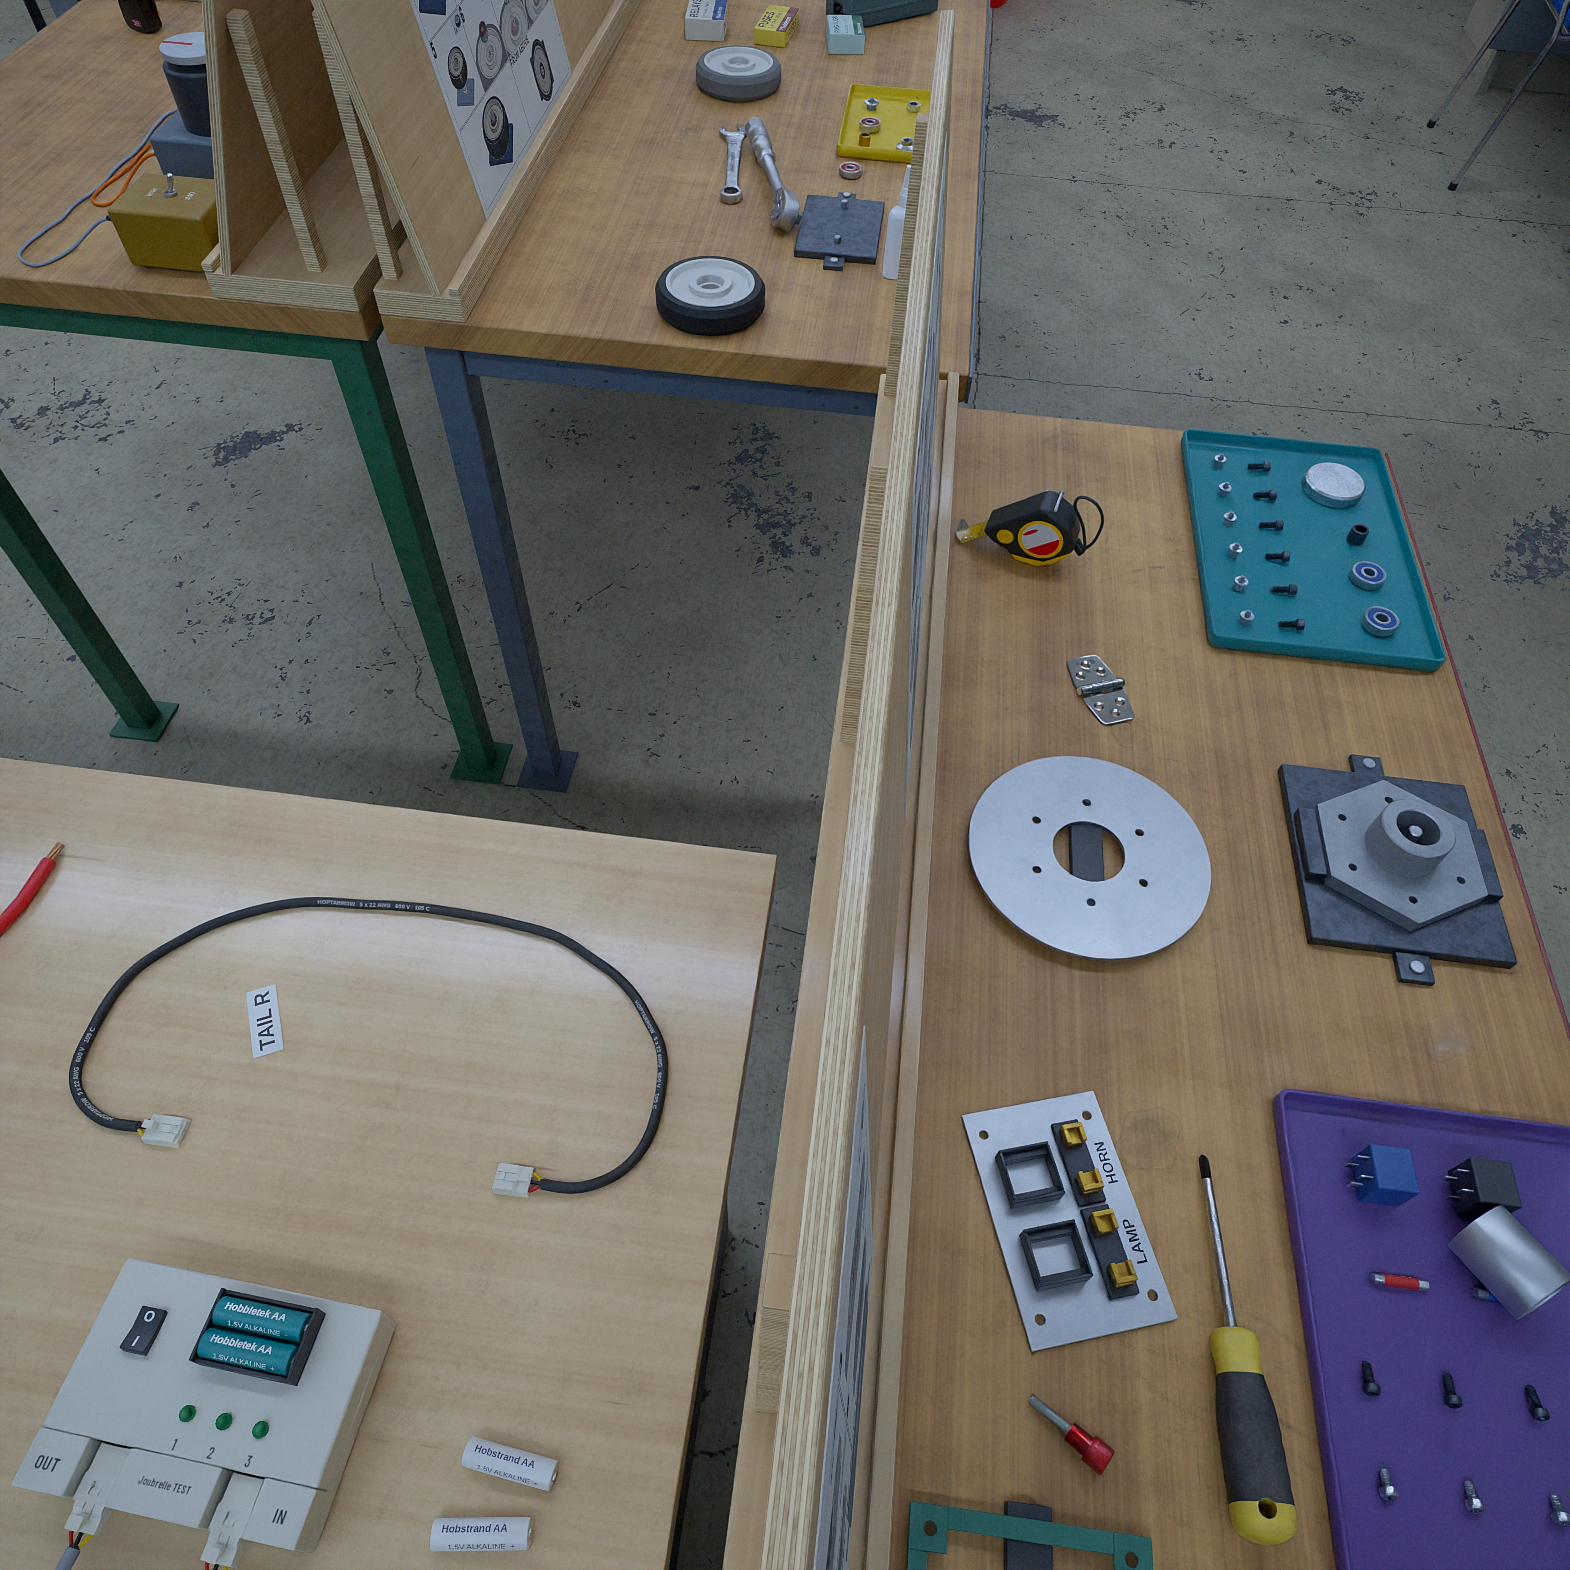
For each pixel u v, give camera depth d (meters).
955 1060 0.734
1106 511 1.073
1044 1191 0.673
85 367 2.665
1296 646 0.953
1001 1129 0.704
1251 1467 0.575
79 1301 0.631
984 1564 0.571
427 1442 0.596
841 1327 0.355
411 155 1.141
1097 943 0.776
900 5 1.762
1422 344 2.908
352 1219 0.662
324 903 0.783
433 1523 0.564
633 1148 0.693
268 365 2.693
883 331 1.248
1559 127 3.726
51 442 2.493
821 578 2.308
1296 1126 0.711
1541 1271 0.619
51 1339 0.619
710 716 2.076
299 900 0.783
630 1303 0.640
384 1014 0.741
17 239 1.306
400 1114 0.701
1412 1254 0.667
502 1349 0.623
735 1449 1.373
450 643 1.713
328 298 1.228
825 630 2.219
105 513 2.358
